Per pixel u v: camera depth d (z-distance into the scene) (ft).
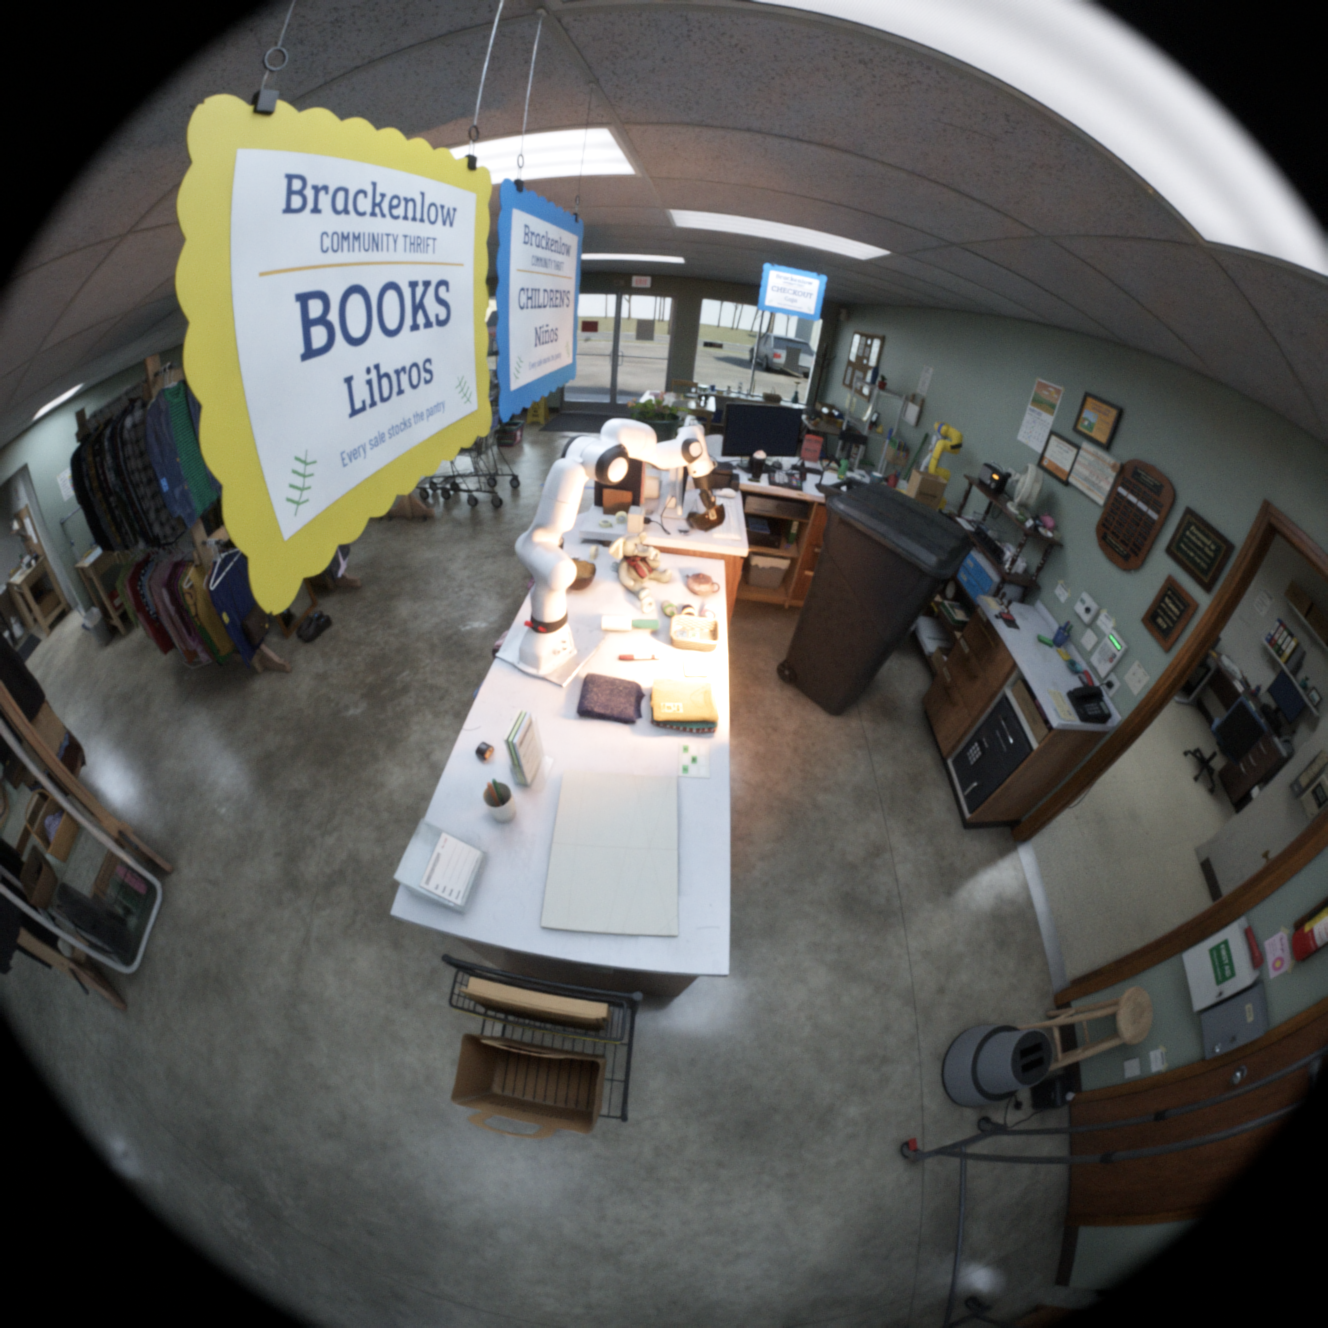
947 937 5.239
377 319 0.900
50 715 2.169
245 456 0.623
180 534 5.066
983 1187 2.144
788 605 10.971
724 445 8.710
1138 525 4.255
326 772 6.164
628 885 3.109
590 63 1.098
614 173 3.415
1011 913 5.431
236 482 0.617
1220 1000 1.432
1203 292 1.062
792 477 8.946
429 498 13.905
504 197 1.241
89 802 2.652
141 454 3.507
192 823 4.652
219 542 5.274
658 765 4.011
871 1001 4.607
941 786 7.330
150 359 2.788
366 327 0.870
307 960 3.935
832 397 19.905
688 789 3.857
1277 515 1.812
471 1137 2.876
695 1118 3.468
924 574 5.694
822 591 7.241
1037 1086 3.058
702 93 1.499
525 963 3.740
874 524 5.987
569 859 3.205
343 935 4.378
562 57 0.993
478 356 1.564
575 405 23.169
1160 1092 1.437
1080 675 5.449
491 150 2.351
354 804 5.879
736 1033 4.323
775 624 10.345
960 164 1.613
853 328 16.661
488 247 8.257
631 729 4.280
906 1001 4.566
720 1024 4.406
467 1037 2.377
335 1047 3.205
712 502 5.275
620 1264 1.805
